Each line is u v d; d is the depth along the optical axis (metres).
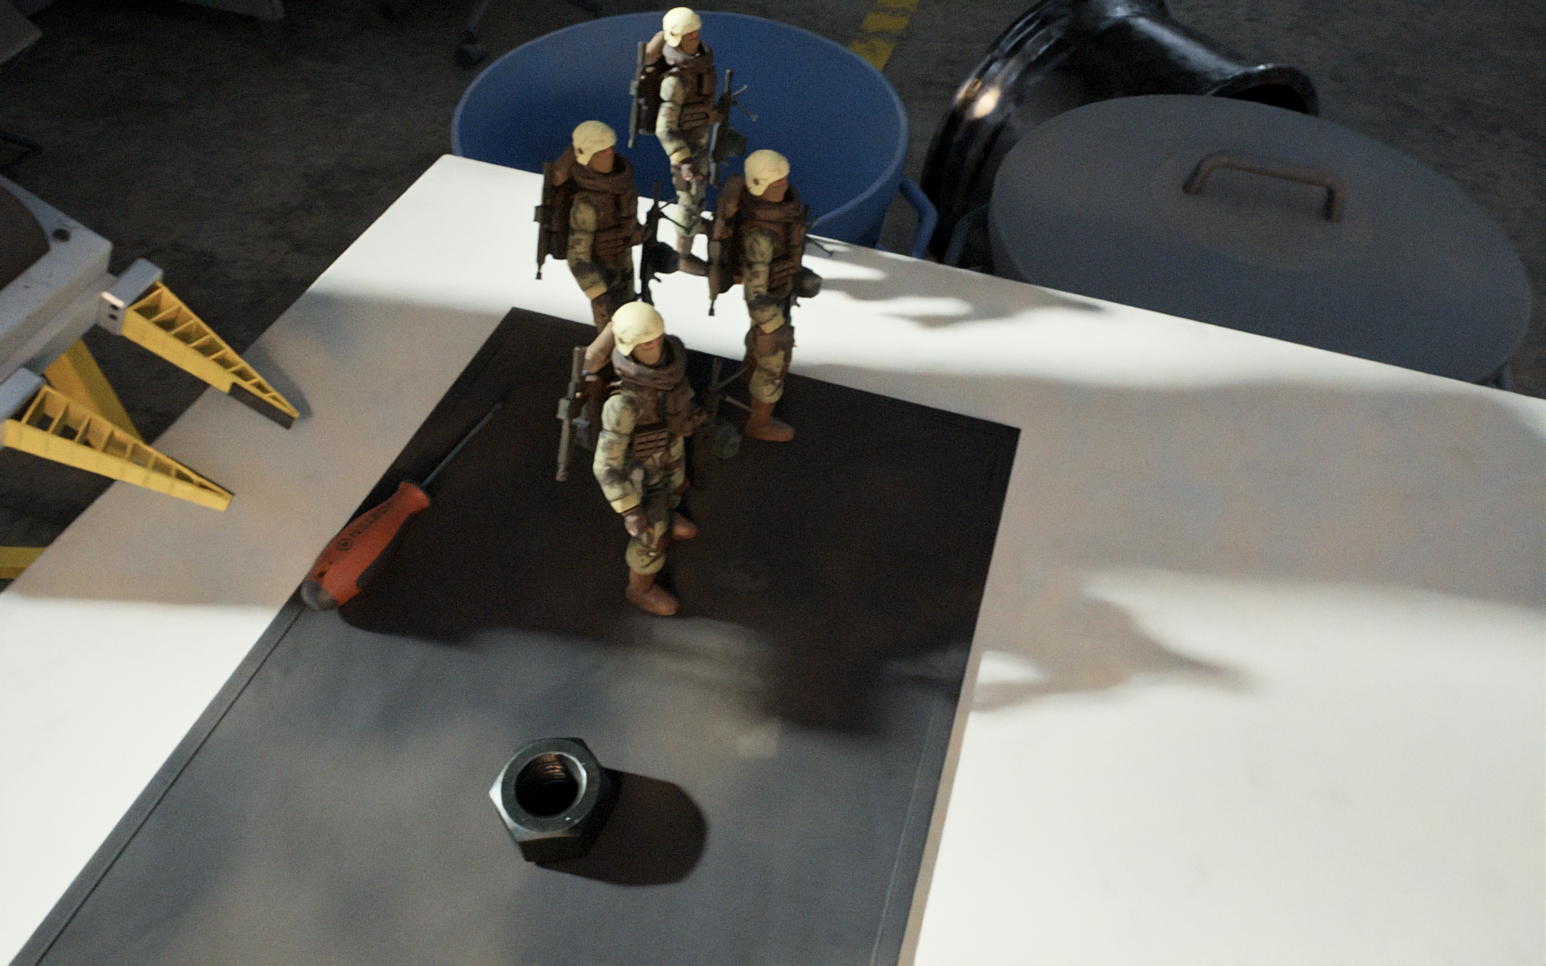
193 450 0.562
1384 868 0.428
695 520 0.536
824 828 0.429
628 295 0.573
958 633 0.495
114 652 0.478
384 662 0.475
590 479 0.552
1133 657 0.492
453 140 1.065
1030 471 0.570
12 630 0.484
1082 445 0.584
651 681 0.473
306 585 0.477
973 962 0.399
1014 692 0.478
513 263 0.678
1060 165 1.038
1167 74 1.381
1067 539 0.539
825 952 0.397
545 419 0.580
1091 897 0.417
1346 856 0.431
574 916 0.403
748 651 0.485
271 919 0.399
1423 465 0.581
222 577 0.508
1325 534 0.546
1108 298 0.905
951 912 0.412
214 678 0.471
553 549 0.521
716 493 0.548
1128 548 0.536
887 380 0.614
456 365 0.612
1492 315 0.907
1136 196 0.987
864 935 0.401
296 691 0.464
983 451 0.574
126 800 0.432
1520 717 0.476
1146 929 0.409
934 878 0.420
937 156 1.563
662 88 0.590
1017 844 0.431
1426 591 0.523
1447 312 0.900
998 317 0.655
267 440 0.569
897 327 0.646
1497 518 0.556
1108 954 0.402
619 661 0.479
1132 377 0.622
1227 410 0.606
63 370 0.931
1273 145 1.056
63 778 0.437
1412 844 0.435
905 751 0.453
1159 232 0.949
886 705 0.468
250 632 0.488
